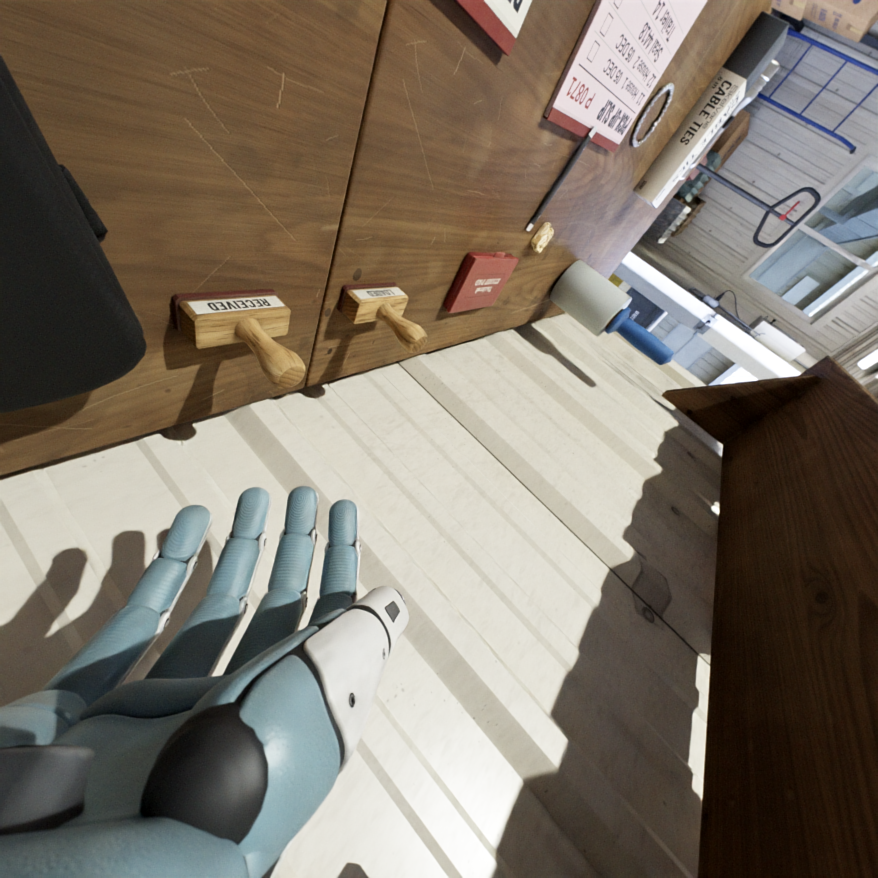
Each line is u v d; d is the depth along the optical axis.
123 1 0.120
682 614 0.381
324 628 0.080
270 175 0.190
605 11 0.267
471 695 0.249
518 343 0.697
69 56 0.120
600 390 0.717
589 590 0.363
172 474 0.262
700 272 3.798
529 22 0.235
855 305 3.240
